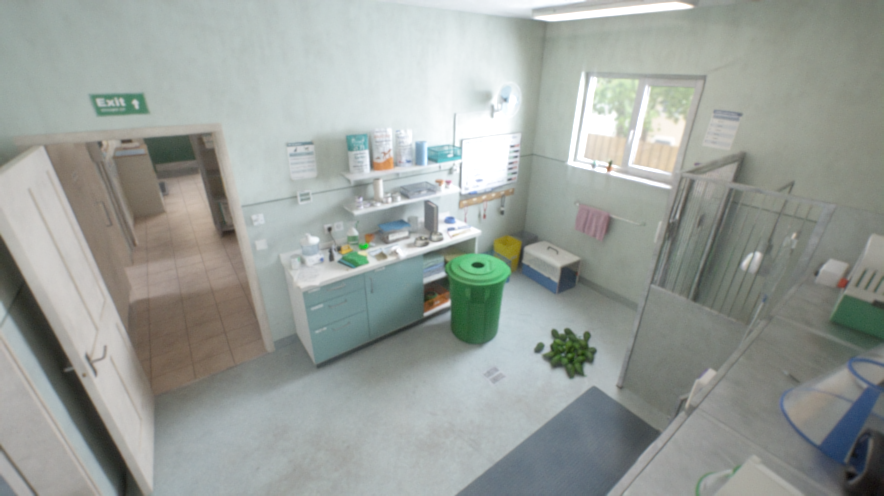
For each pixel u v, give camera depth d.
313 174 3.113
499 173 4.448
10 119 2.012
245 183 2.825
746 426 1.019
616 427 2.764
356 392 3.029
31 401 1.612
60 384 1.904
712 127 3.109
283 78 2.736
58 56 2.038
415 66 3.335
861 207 2.535
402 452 2.566
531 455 2.554
